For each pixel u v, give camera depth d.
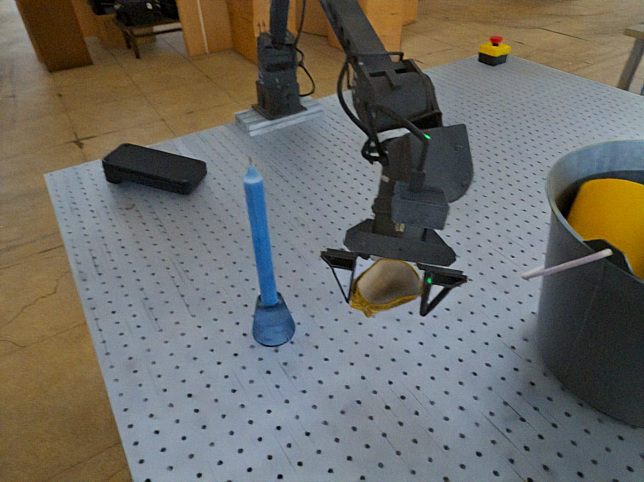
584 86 1.337
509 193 0.916
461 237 0.812
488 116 1.197
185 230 0.850
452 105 1.258
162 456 0.521
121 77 3.819
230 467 0.509
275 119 1.144
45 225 2.218
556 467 0.500
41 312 1.774
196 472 0.506
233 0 3.938
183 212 0.895
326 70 3.816
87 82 3.749
